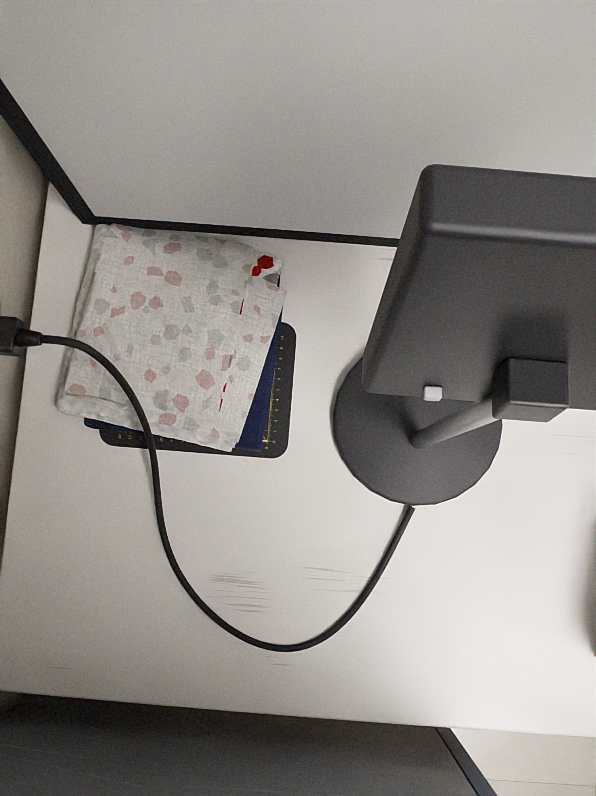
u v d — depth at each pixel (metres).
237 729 0.744
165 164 0.588
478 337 0.341
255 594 0.695
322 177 0.590
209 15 0.397
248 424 0.710
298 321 0.728
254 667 0.687
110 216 0.712
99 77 0.467
